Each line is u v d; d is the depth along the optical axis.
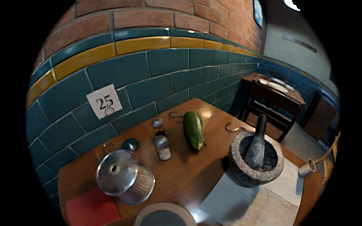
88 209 0.115
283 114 1.563
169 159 0.267
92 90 0.219
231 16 0.411
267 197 0.149
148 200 0.176
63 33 0.071
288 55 1.000
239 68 0.823
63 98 0.156
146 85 0.341
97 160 0.240
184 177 0.225
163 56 0.324
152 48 0.282
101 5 0.099
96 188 0.169
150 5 0.185
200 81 0.533
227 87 0.817
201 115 0.424
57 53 0.089
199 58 0.442
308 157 0.712
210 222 0.135
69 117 0.189
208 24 0.363
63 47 0.096
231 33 0.498
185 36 0.331
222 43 0.495
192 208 0.164
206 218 0.143
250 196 0.164
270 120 0.519
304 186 0.116
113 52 0.210
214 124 0.377
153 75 0.339
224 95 0.849
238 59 0.727
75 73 0.160
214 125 0.372
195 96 0.569
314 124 0.794
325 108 0.529
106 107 0.200
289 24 0.609
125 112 0.332
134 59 0.265
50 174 0.133
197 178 0.221
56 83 0.124
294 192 0.123
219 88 0.722
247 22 0.554
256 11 0.543
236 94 1.086
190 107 0.477
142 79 0.319
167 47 0.314
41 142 0.107
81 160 0.233
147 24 0.223
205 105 0.489
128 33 0.206
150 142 0.316
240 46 0.653
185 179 0.221
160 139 0.222
